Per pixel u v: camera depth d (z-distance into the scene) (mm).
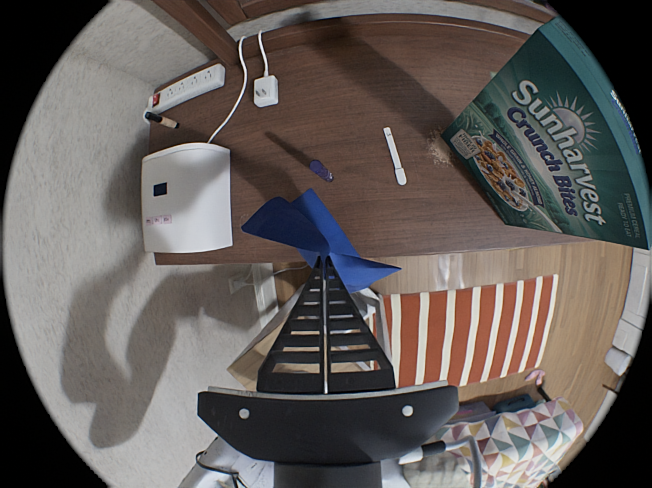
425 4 300
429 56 338
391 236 400
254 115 409
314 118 393
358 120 381
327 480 70
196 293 721
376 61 358
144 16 221
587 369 1052
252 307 1112
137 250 489
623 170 75
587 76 67
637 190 68
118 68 333
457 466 749
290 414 104
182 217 360
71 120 254
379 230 402
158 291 553
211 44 306
